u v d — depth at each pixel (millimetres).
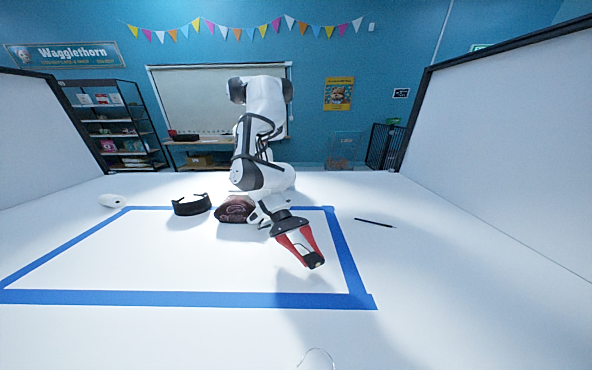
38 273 491
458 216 723
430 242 584
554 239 504
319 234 629
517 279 454
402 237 609
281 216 500
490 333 346
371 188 991
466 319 370
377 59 2885
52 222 722
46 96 972
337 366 305
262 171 450
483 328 354
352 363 308
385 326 360
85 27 2769
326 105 3250
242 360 314
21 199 878
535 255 527
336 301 408
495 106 645
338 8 2585
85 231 663
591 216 441
